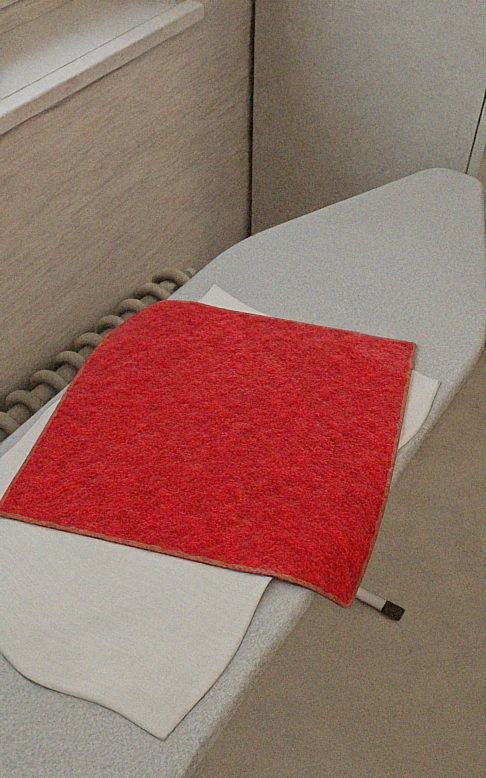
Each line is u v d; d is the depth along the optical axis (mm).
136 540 811
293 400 941
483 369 2196
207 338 1012
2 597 772
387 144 1382
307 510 834
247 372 972
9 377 1257
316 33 1318
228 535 814
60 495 849
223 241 1647
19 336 1234
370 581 1754
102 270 1339
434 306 1061
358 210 1212
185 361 985
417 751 1509
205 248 1597
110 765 668
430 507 1886
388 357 987
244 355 992
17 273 1167
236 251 1144
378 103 1340
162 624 752
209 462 877
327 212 1208
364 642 1658
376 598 1699
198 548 804
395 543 1819
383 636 1666
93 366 981
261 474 867
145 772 664
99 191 1242
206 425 915
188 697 705
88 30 1139
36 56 1083
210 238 1596
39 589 778
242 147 1545
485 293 1081
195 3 1203
